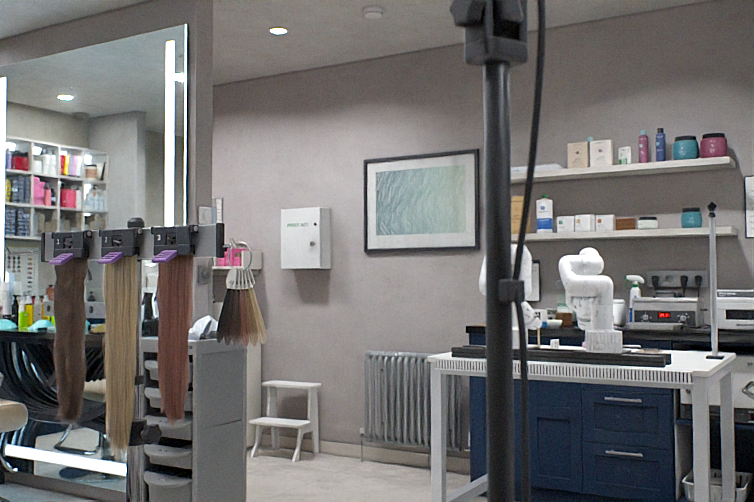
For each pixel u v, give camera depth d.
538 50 0.526
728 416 3.351
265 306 5.567
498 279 0.556
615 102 4.359
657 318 3.890
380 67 5.144
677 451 3.736
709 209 3.147
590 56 4.439
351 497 4.198
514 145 4.653
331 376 5.262
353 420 5.163
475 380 4.192
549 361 3.047
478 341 4.190
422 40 4.796
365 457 5.093
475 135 4.783
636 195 4.285
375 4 4.164
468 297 4.773
